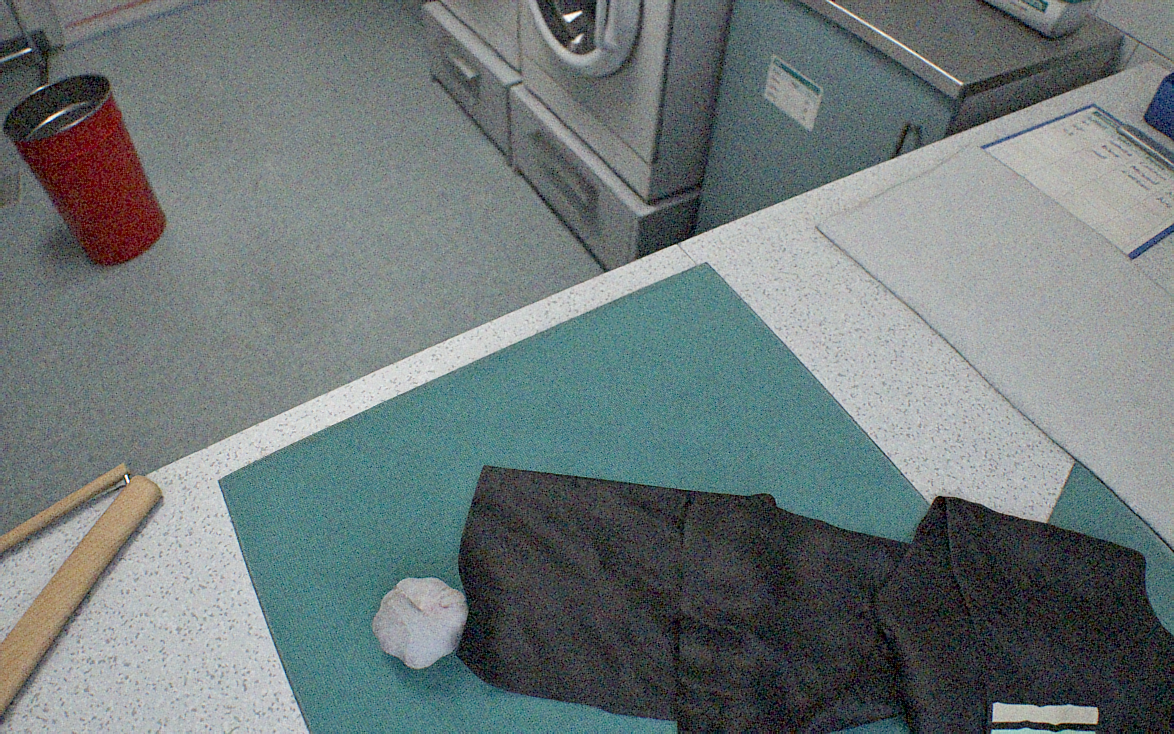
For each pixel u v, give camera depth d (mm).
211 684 419
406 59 2597
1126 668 411
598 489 514
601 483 517
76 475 1488
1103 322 630
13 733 387
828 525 496
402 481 515
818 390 574
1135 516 501
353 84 2488
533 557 481
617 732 413
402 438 536
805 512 507
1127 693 407
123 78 2581
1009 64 956
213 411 1612
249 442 533
